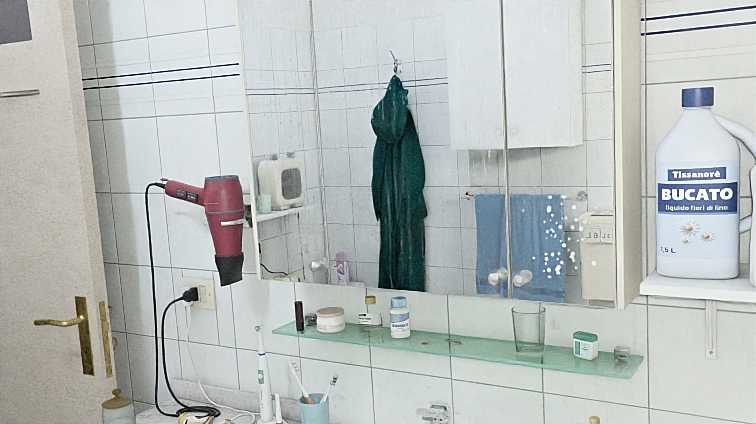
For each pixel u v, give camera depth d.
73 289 1.978
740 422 1.358
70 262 1.967
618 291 1.279
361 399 1.776
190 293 1.957
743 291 1.136
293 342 1.855
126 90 2.014
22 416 2.194
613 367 1.406
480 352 1.598
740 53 1.267
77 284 1.967
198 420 1.734
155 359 2.119
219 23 1.820
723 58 1.281
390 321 1.625
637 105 1.331
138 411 2.188
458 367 1.630
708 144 1.182
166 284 2.051
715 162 1.179
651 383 1.426
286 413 1.880
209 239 1.945
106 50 2.029
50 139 1.932
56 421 2.120
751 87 1.267
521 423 1.575
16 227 2.076
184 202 1.970
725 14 1.270
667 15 1.315
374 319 1.652
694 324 1.370
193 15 1.857
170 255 2.028
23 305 2.114
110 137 2.074
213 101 1.869
